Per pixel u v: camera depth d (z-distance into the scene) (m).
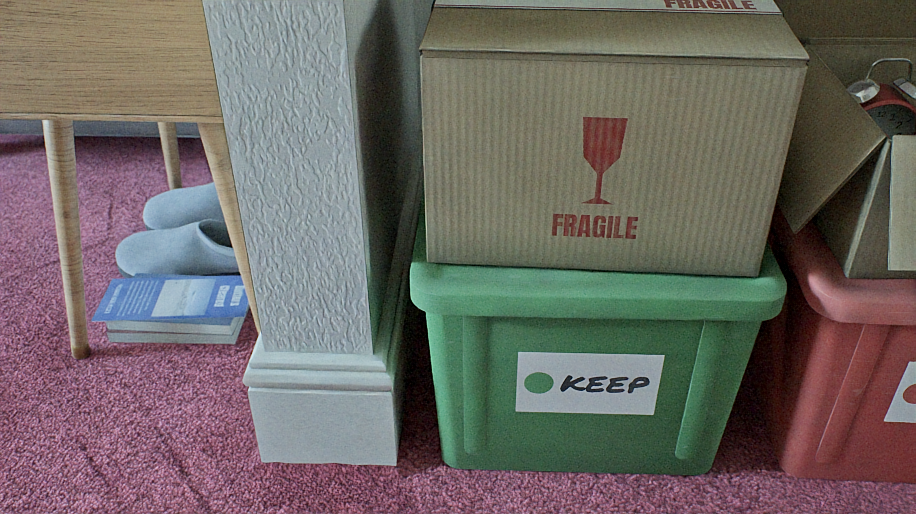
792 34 0.754
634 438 0.956
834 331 0.851
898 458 0.956
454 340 0.876
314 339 0.922
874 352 0.860
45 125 1.008
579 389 0.911
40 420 1.073
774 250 1.153
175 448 1.033
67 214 1.062
